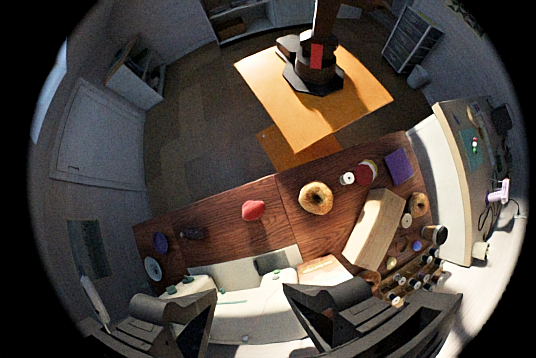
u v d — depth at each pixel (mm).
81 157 514
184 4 793
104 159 784
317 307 58
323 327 61
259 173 1218
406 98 1210
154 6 582
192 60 1511
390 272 378
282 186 449
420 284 281
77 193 440
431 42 647
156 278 421
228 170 1242
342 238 414
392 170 413
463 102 272
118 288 512
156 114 1425
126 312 440
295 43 417
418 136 435
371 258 316
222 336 190
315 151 1194
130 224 935
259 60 478
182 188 1257
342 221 421
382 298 340
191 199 1236
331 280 263
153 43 1084
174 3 705
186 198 1241
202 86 1405
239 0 957
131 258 794
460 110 271
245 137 1269
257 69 471
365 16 1479
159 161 1323
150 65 1359
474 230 210
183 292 279
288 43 420
